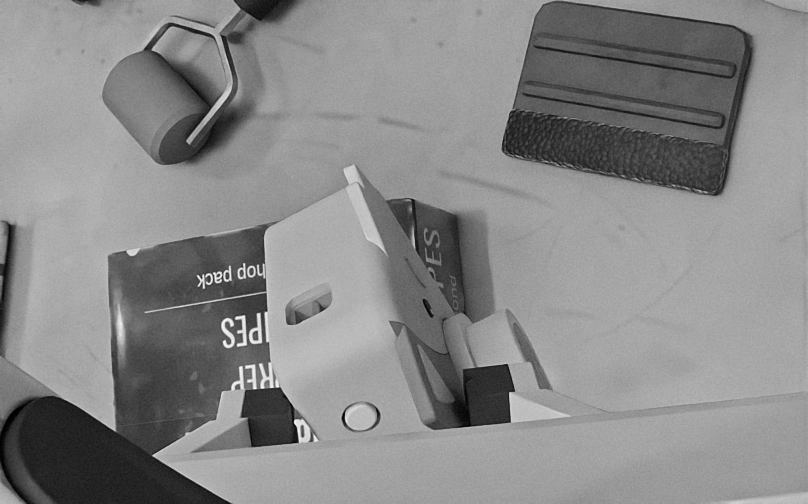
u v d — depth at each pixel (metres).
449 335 0.314
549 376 0.616
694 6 0.612
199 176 0.710
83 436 0.129
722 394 0.583
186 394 0.636
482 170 0.644
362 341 0.277
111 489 0.126
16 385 0.130
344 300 0.284
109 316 0.660
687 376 0.590
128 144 0.732
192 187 0.711
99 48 0.750
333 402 0.282
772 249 0.583
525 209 0.633
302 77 0.693
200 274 0.642
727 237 0.592
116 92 0.694
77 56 0.756
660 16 0.610
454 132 0.653
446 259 0.626
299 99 0.691
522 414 0.278
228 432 0.274
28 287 0.747
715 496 0.216
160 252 0.653
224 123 0.708
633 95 0.610
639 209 0.610
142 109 0.685
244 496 0.229
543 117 0.625
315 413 0.283
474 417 0.282
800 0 0.574
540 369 0.333
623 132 0.608
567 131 0.619
